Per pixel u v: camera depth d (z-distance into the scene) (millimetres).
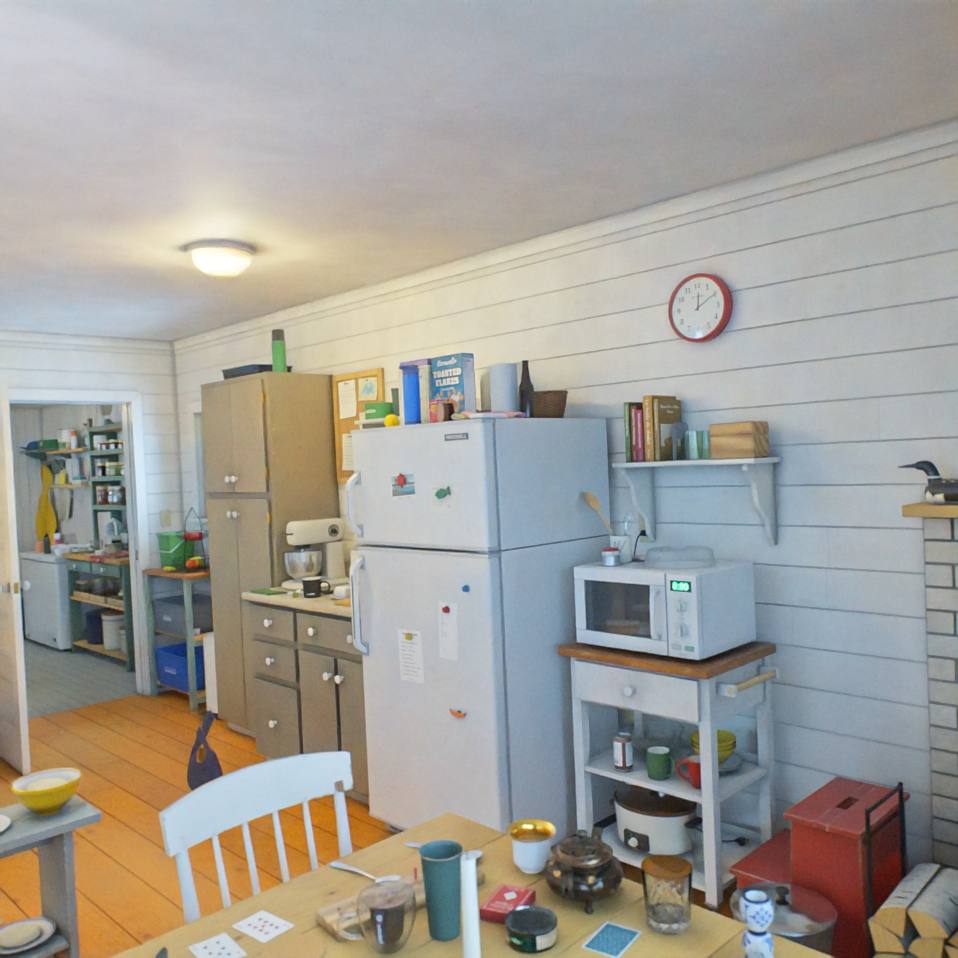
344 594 4035
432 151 2646
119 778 4414
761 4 1855
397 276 4389
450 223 3455
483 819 3094
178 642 6230
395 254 3926
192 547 6002
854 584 2861
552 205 3269
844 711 2906
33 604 8086
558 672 3271
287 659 4202
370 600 3501
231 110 2281
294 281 4400
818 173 2868
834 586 2909
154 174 2741
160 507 6148
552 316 3720
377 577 3461
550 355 3738
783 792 3075
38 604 7987
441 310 4213
